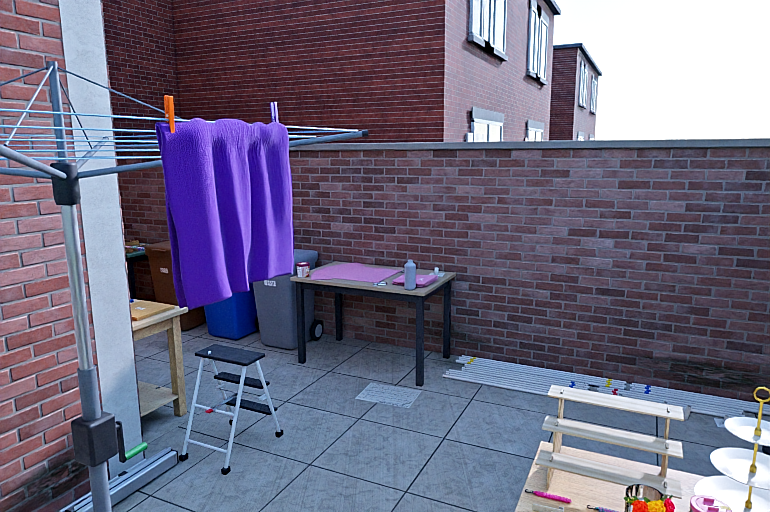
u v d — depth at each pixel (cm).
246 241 130.9
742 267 378.0
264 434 352.0
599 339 427.8
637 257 405.9
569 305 433.4
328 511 276.5
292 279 453.5
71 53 266.1
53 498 274.7
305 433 352.8
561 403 183.1
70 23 264.6
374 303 511.4
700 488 164.7
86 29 272.2
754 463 154.7
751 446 333.8
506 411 380.6
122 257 300.7
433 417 372.9
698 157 378.3
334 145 498.1
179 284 119.2
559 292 435.3
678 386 408.4
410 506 279.8
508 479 302.3
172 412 382.3
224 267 121.5
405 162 474.0
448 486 296.4
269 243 138.2
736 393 392.4
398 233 488.5
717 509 133.0
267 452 331.2
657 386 414.9
